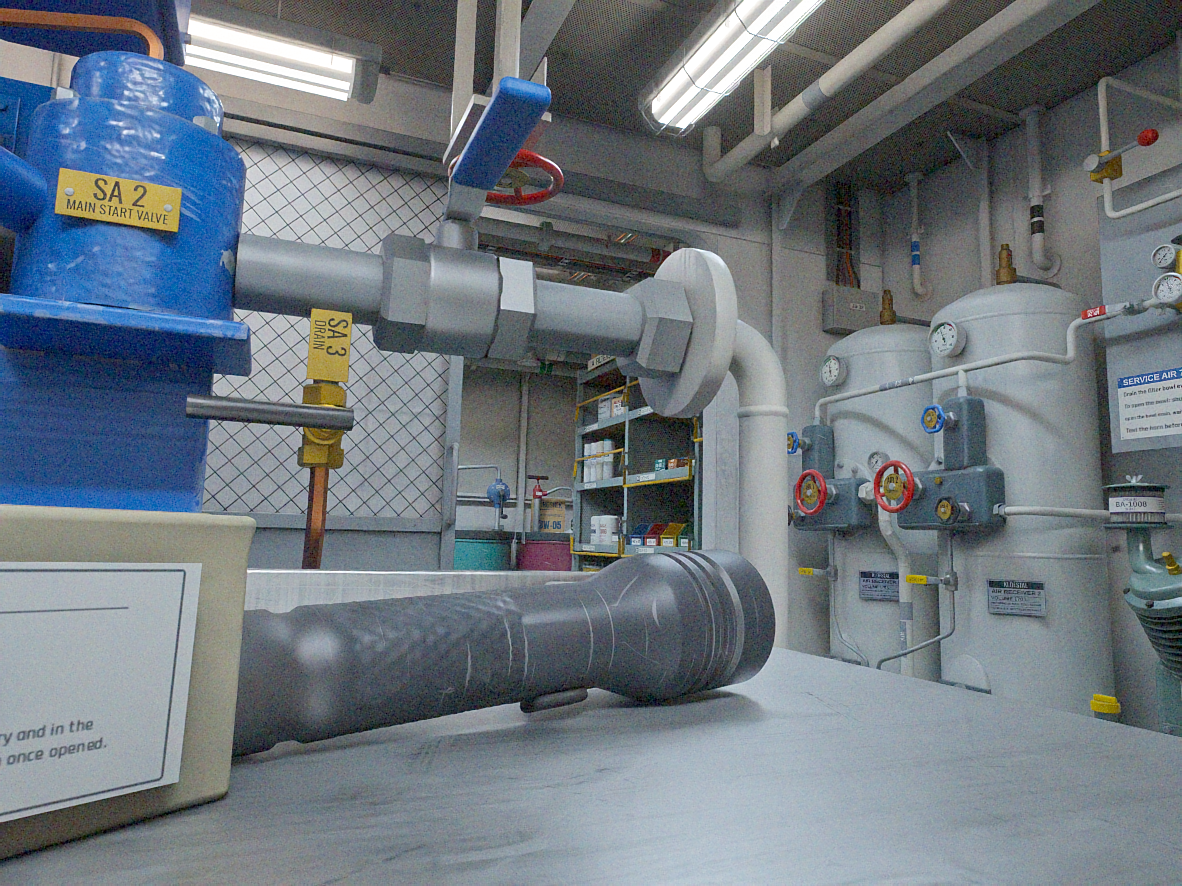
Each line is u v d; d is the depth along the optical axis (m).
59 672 0.115
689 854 0.121
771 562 0.531
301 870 0.112
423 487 2.300
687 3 2.017
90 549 0.122
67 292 0.363
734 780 0.160
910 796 0.153
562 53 2.237
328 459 0.432
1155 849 0.129
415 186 2.392
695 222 2.771
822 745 0.190
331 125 2.252
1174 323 1.796
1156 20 2.040
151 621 0.126
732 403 2.747
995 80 2.314
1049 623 1.919
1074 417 1.990
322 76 2.007
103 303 0.365
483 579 0.420
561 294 0.489
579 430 4.817
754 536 0.536
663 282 0.518
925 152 2.741
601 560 4.832
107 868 0.111
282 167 2.219
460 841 0.124
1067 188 2.386
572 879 0.111
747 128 2.613
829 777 0.164
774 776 0.163
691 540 3.441
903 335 2.449
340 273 0.437
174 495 0.438
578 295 0.495
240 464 2.118
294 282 0.428
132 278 0.371
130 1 0.655
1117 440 1.895
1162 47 2.147
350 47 2.010
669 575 0.231
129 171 0.376
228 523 0.141
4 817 0.108
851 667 0.315
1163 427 1.799
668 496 4.232
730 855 0.121
